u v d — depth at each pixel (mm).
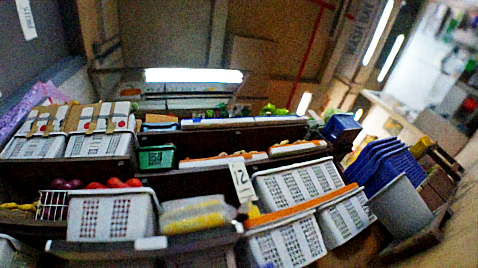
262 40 2441
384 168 663
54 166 549
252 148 1118
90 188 460
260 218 513
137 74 2662
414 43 2801
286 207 589
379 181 687
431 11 2246
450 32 1847
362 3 2598
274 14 2861
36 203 462
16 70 617
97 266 334
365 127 4394
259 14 2794
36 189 584
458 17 1647
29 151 515
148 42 2538
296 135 1182
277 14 2874
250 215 543
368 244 550
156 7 2233
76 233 320
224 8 2377
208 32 2764
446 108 2061
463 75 1884
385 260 378
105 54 1808
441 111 2097
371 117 4200
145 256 381
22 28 605
